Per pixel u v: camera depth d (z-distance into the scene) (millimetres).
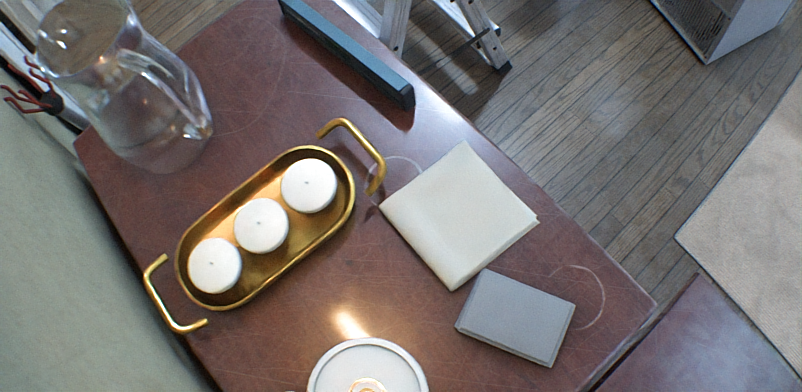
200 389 554
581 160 1490
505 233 579
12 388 252
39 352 310
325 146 637
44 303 366
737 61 1575
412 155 626
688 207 1418
